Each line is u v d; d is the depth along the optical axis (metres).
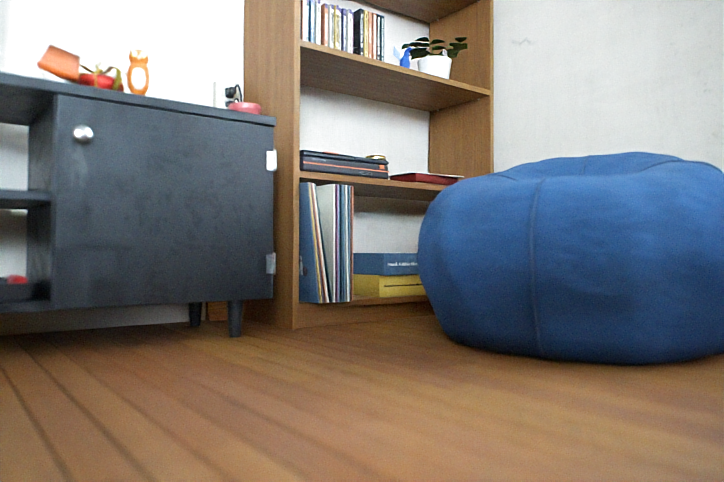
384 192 1.848
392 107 2.106
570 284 0.963
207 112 1.227
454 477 0.509
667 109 1.531
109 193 1.103
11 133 1.363
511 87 1.944
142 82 1.180
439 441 0.605
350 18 1.692
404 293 1.708
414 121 2.174
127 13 1.531
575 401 0.768
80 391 0.814
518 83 1.921
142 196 1.141
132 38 1.538
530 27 1.886
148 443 0.596
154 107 1.159
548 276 0.976
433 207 1.274
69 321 1.435
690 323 0.985
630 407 0.740
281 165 1.512
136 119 1.136
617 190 0.979
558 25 1.801
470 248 1.092
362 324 1.567
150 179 1.151
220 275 1.240
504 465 0.538
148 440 0.605
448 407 0.737
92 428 0.646
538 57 1.859
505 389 0.834
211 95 1.674
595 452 0.574
